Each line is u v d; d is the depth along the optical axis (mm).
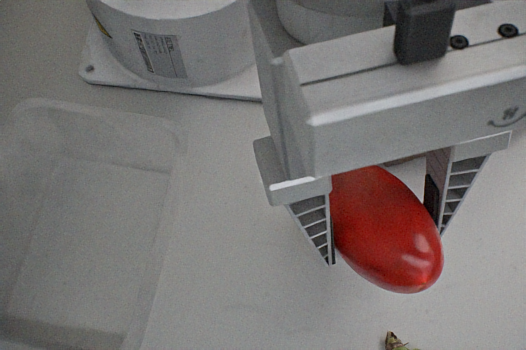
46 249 367
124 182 382
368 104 148
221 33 355
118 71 404
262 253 364
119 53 388
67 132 395
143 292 356
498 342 343
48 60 415
